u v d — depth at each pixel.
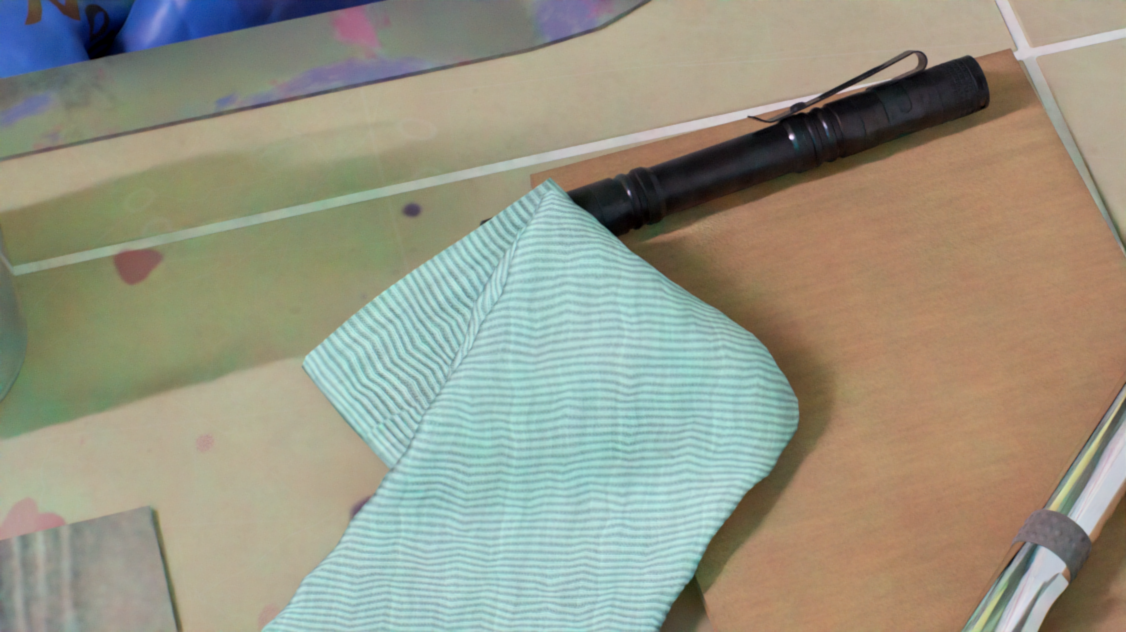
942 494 0.713
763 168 0.758
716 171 0.753
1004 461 0.719
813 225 0.760
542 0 0.806
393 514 0.702
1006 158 0.775
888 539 0.705
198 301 0.744
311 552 0.702
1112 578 0.700
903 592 0.696
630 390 0.703
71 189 0.764
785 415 0.712
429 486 0.700
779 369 0.718
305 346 0.737
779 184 0.767
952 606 0.694
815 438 0.721
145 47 0.946
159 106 0.779
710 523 0.696
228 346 0.737
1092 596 0.697
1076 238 0.760
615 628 0.686
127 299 0.744
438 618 0.688
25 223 0.757
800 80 0.795
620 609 0.689
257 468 0.716
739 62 0.798
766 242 0.756
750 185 0.760
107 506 0.708
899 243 0.757
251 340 0.738
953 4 0.813
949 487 0.714
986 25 0.809
